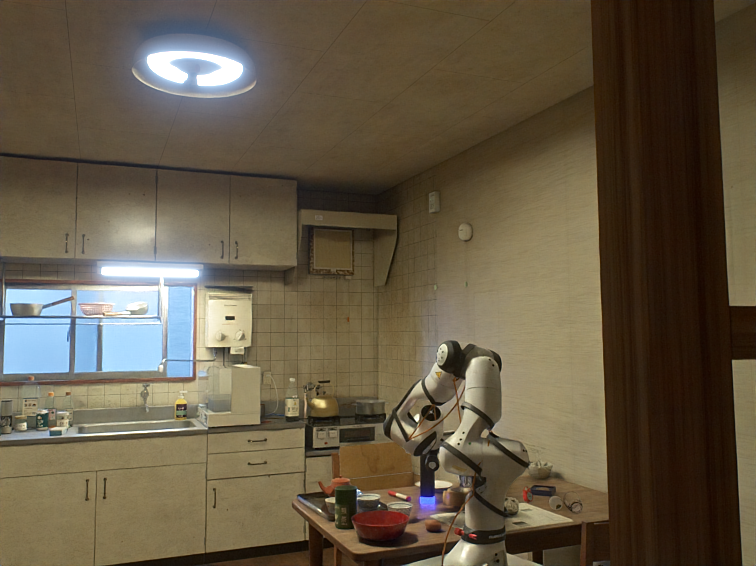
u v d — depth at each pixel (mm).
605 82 327
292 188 4659
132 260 4231
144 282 4578
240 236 4496
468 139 3805
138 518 3942
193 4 2235
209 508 4096
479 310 3827
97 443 3891
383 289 5125
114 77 2858
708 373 310
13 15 2302
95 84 2936
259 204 4562
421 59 2695
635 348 304
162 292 4354
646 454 297
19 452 3739
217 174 4471
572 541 2423
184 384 4631
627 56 314
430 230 4421
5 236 3970
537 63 2743
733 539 308
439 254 4295
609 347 320
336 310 5090
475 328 3862
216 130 3605
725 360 315
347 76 2866
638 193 305
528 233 3408
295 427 4324
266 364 4856
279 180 4628
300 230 4602
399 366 4819
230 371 4609
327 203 5131
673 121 314
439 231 4303
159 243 4296
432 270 4380
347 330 5110
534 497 2741
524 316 3422
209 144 3867
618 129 318
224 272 4795
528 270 3400
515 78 2902
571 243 3095
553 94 3099
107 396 4441
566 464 3088
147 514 3962
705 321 312
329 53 2631
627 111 313
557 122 3213
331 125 3533
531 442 3340
